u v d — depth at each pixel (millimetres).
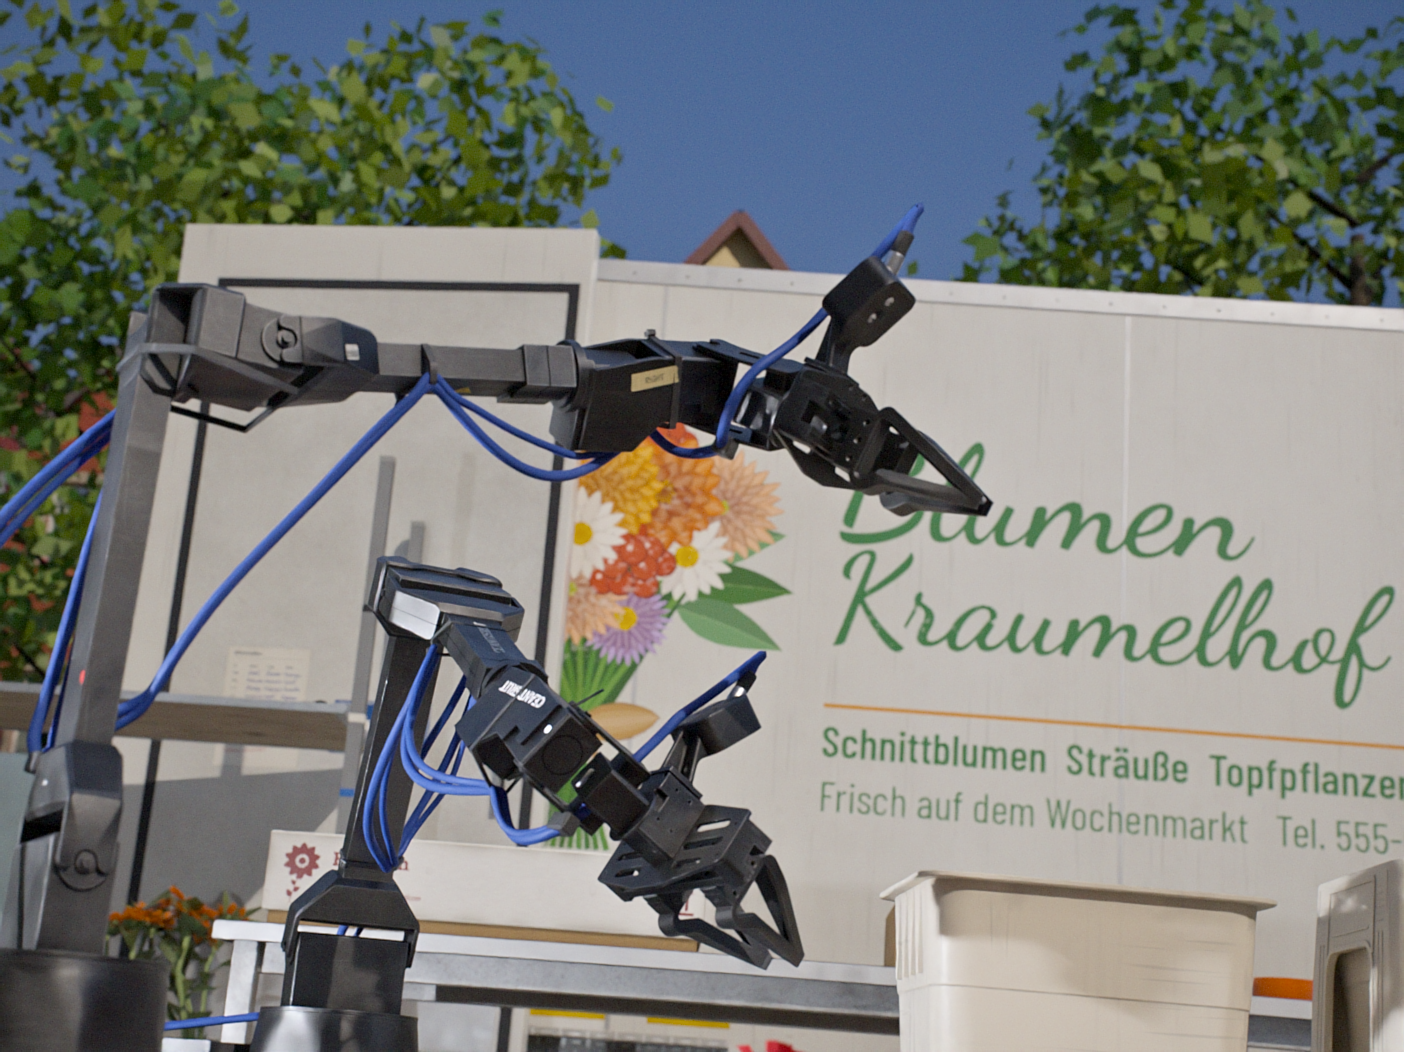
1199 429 5369
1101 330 5442
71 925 1036
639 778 1313
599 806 1298
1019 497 5317
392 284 5300
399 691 1615
